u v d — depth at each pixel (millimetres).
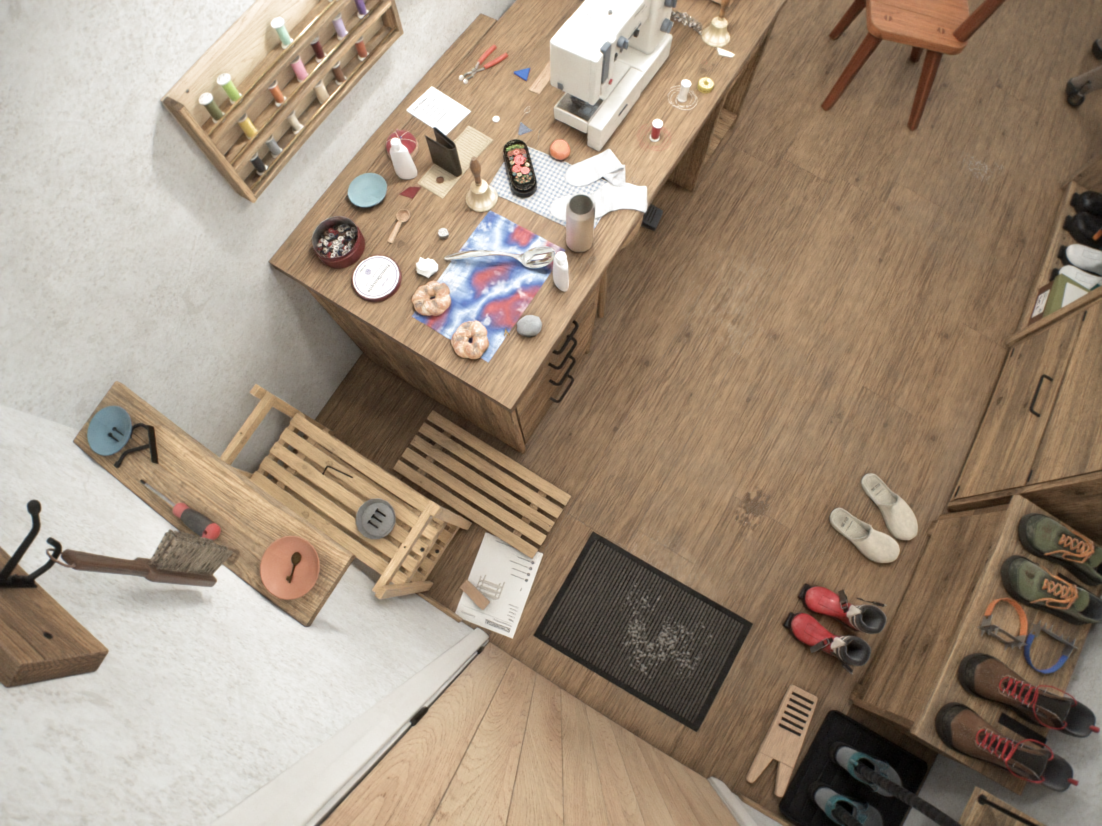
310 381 1986
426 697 1019
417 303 1418
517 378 1394
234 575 1025
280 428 1969
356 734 716
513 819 784
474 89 1602
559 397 2161
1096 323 1680
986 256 2289
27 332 977
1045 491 1556
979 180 2379
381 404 2162
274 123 1181
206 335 1421
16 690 417
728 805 1618
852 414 2133
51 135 838
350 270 1468
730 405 2147
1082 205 2221
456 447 2096
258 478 1764
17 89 753
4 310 915
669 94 1591
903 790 1431
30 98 777
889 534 2026
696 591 1987
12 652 418
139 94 937
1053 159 2411
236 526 1048
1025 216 2337
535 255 1470
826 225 2325
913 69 2528
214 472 1073
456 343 1387
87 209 966
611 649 1945
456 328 1424
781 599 1979
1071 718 1353
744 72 2162
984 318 2222
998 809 1246
